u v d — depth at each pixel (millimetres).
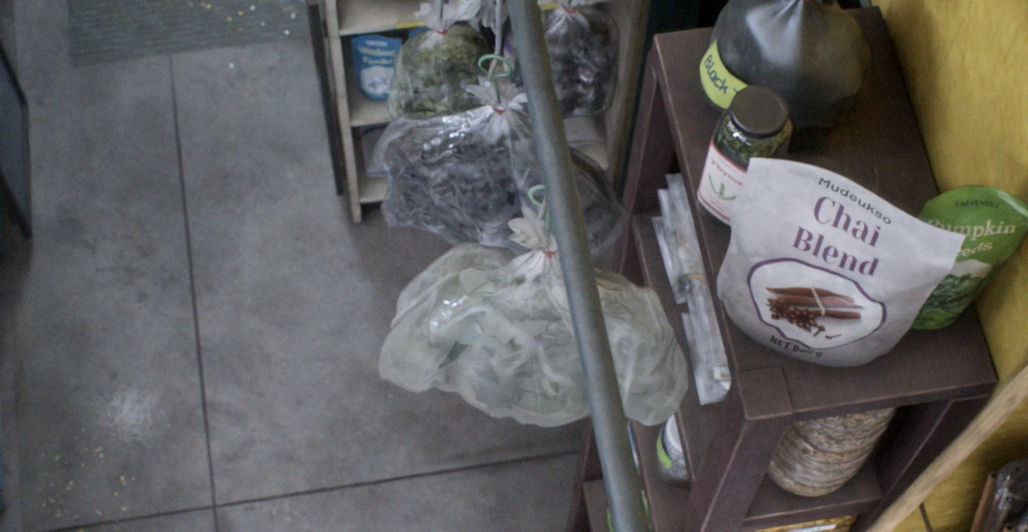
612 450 1278
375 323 4321
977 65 1800
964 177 1883
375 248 4413
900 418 2187
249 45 4675
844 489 2205
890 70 2034
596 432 1292
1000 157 1773
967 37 1816
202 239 4413
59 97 4589
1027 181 1713
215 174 4498
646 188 2311
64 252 4388
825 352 1832
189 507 4100
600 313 1330
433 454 4172
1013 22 1692
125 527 4075
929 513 2295
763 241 1711
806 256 1698
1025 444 2082
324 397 4231
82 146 4525
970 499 2266
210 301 4337
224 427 4190
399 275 4381
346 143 4077
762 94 1769
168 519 4086
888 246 1655
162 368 4255
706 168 1860
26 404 4205
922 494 2066
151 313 4319
